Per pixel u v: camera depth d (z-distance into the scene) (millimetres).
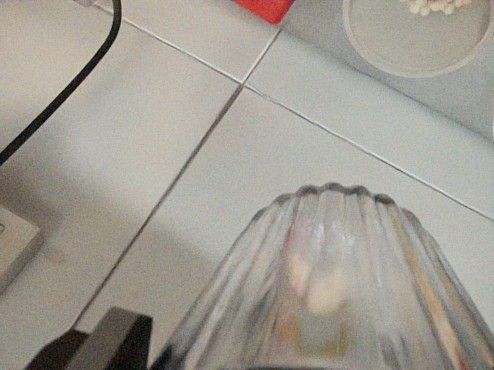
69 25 392
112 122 356
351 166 390
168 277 308
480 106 412
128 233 316
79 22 396
